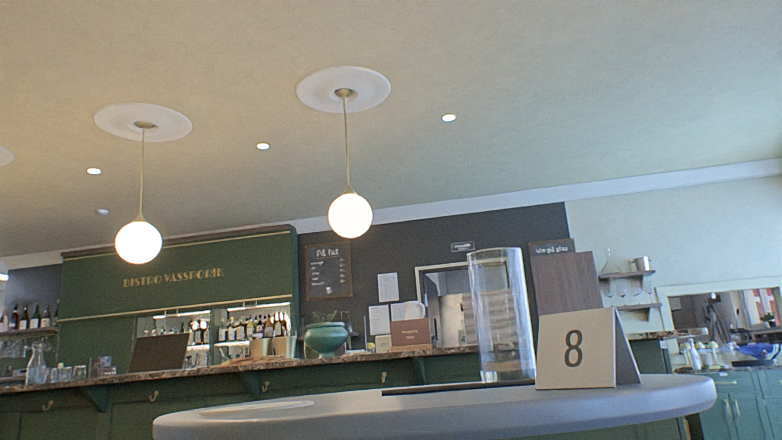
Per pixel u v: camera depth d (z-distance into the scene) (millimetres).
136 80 3316
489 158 4979
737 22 3210
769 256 5472
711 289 5487
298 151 4507
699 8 3048
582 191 5909
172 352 3528
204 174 4847
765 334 5655
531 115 4178
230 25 2871
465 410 329
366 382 3134
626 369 436
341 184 5359
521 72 3549
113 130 3892
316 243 6415
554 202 5995
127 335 6389
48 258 6995
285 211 6082
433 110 3972
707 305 8494
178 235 6656
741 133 4867
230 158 4546
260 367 3009
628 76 3714
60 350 6507
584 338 427
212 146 4294
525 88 3760
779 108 4419
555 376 426
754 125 4715
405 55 3256
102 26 2816
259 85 3464
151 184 4990
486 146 4701
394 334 2976
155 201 5445
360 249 6294
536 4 2892
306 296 6266
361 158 4752
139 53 3056
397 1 2781
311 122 4014
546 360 438
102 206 5475
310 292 6281
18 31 2818
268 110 3790
